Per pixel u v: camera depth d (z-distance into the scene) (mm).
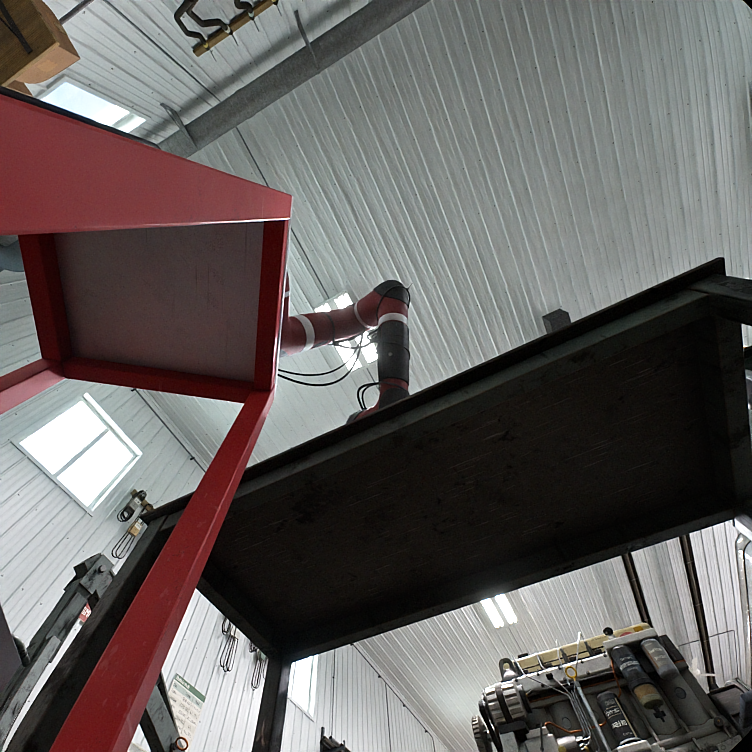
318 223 5036
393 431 710
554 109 4570
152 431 5772
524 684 1797
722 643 9132
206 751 4348
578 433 779
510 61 4370
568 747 1514
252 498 771
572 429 774
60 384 4663
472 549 913
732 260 5353
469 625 8672
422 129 4628
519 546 912
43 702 522
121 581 696
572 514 872
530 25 4241
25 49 1849
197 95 3819
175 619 280
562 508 864
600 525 888
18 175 96
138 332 604
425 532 887
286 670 983
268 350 588
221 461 436
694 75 4456
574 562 867
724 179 4920
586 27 4257
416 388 6101
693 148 4771
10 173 94
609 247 5246
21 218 99
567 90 4495
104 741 204
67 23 2255
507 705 1650
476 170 4823
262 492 765
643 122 4645
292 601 982
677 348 704
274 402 6150
